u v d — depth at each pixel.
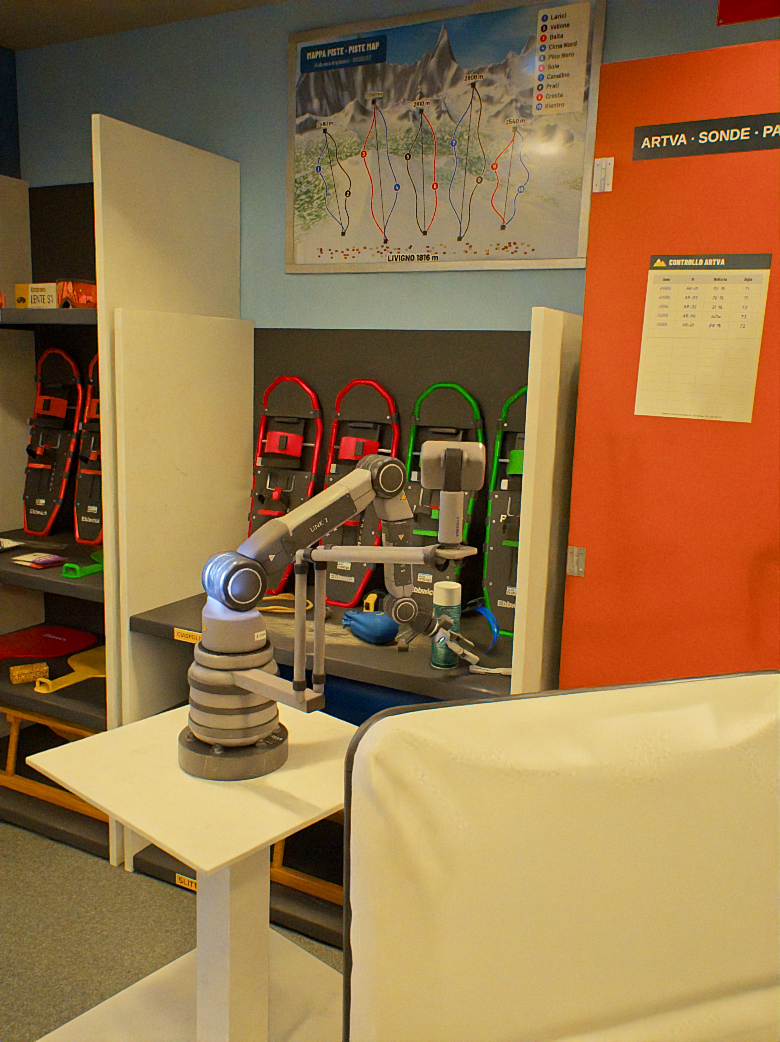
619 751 0.680
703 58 1.587
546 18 2.139
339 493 1.686
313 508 1.664
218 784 1.569
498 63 2.207
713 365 1.645
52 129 2.932
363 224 2.440
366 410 2.474
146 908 2.276
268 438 2.564
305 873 2.360
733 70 1.568
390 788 0.633
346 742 1.757
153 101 2.725
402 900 0.629
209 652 1.591
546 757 0.659
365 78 2.379
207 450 2.522
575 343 1.884
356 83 2.394
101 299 2.206
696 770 0.692
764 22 1.933
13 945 2.124
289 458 2.590
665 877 0.681
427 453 1.265
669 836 0.683
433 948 0.621
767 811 0.713
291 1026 1.872
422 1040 0.623
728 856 0.701
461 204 2.300
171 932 2.184
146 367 2.276
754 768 0.710
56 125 2.921
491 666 2.007
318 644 1.470
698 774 0.692
